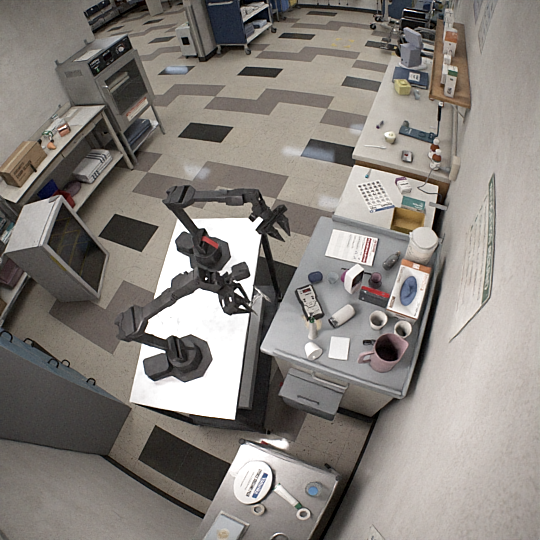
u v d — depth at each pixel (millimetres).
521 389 369
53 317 2780
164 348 1250
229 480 1213
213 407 1314
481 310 700
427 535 433
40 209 2301
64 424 1627
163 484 1951
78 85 2809
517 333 453
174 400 1346
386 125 2146
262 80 4338
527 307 441
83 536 887
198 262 1677
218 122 3904
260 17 5159
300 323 1362
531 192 520
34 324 2768
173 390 1370
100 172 3312
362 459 1771
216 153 3586
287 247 2822
